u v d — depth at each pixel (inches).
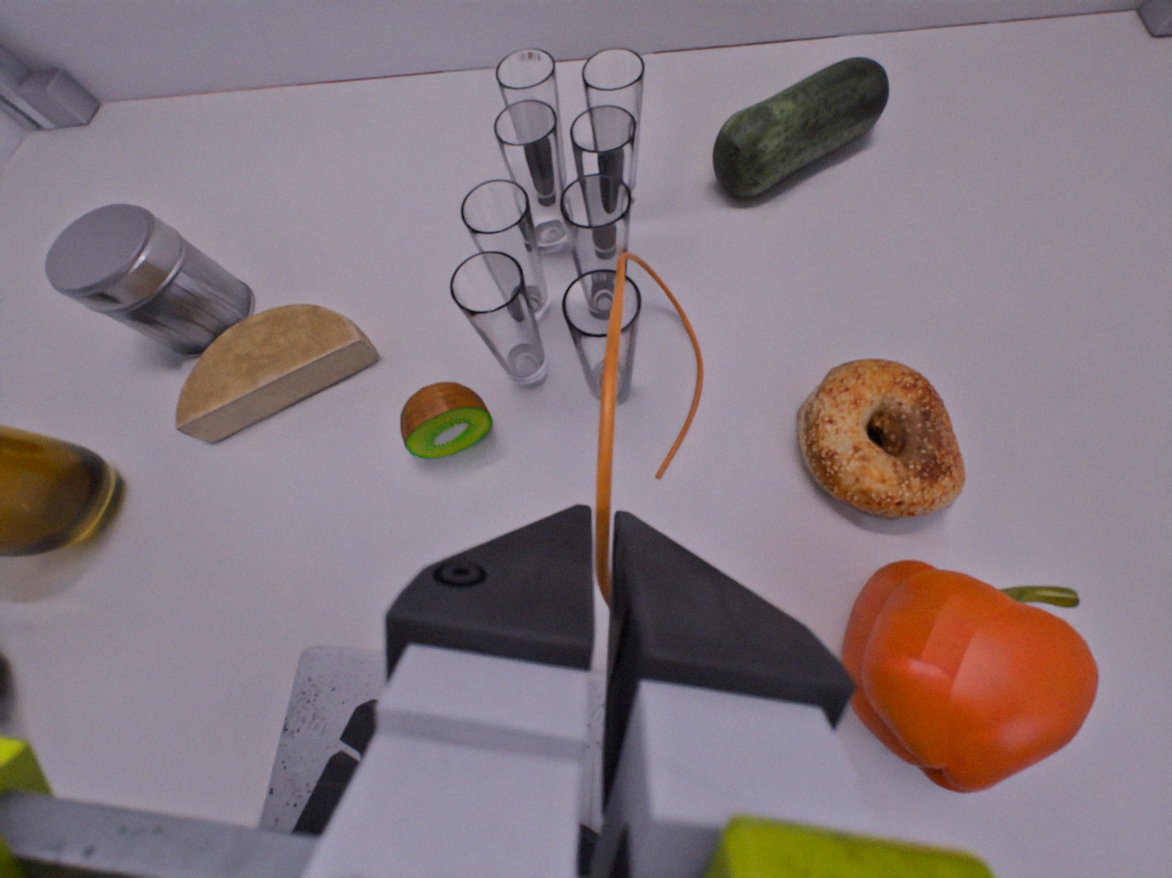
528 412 11.52
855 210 12.53
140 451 12.50
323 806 8.09
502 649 2.02
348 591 10.45
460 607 2.09
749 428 10.69
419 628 2.00
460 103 16.15
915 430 9.06
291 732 8.90
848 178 12.94
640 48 15.78
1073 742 7.99
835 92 11.49
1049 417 9.98
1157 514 9.08
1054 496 9.41
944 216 12.12
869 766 8.21
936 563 9.23
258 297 14.00
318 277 14.00
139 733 9.89
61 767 9.83
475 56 16.34
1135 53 13.32
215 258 14.83
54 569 11.53
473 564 2.56
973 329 10.91
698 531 10.00
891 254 11.90
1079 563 8.94
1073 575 8.88
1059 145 12.49
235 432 12.35
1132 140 12.27
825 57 14.79
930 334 10.99
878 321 11.27
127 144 17.65
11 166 18.05
